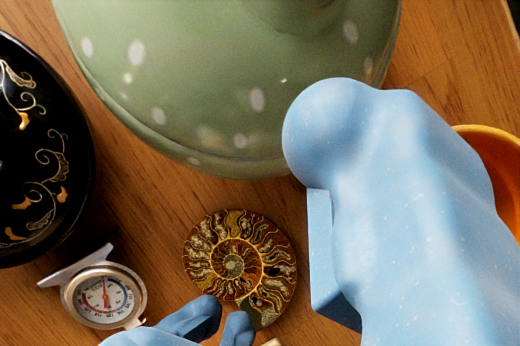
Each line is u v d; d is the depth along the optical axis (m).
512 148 0.304
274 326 0.437
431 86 0.404
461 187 0.063
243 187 0.398
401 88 0.400
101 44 0.192
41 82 0.290
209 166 0.246
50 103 0.292
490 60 0.407
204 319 0.338
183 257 0.392
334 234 0.065
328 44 0.196
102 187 0.378
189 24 0.178
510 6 0.669
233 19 0.178
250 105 0.201
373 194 0.066
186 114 0.205
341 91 0.069
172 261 0.404
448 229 0.053
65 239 0.322
